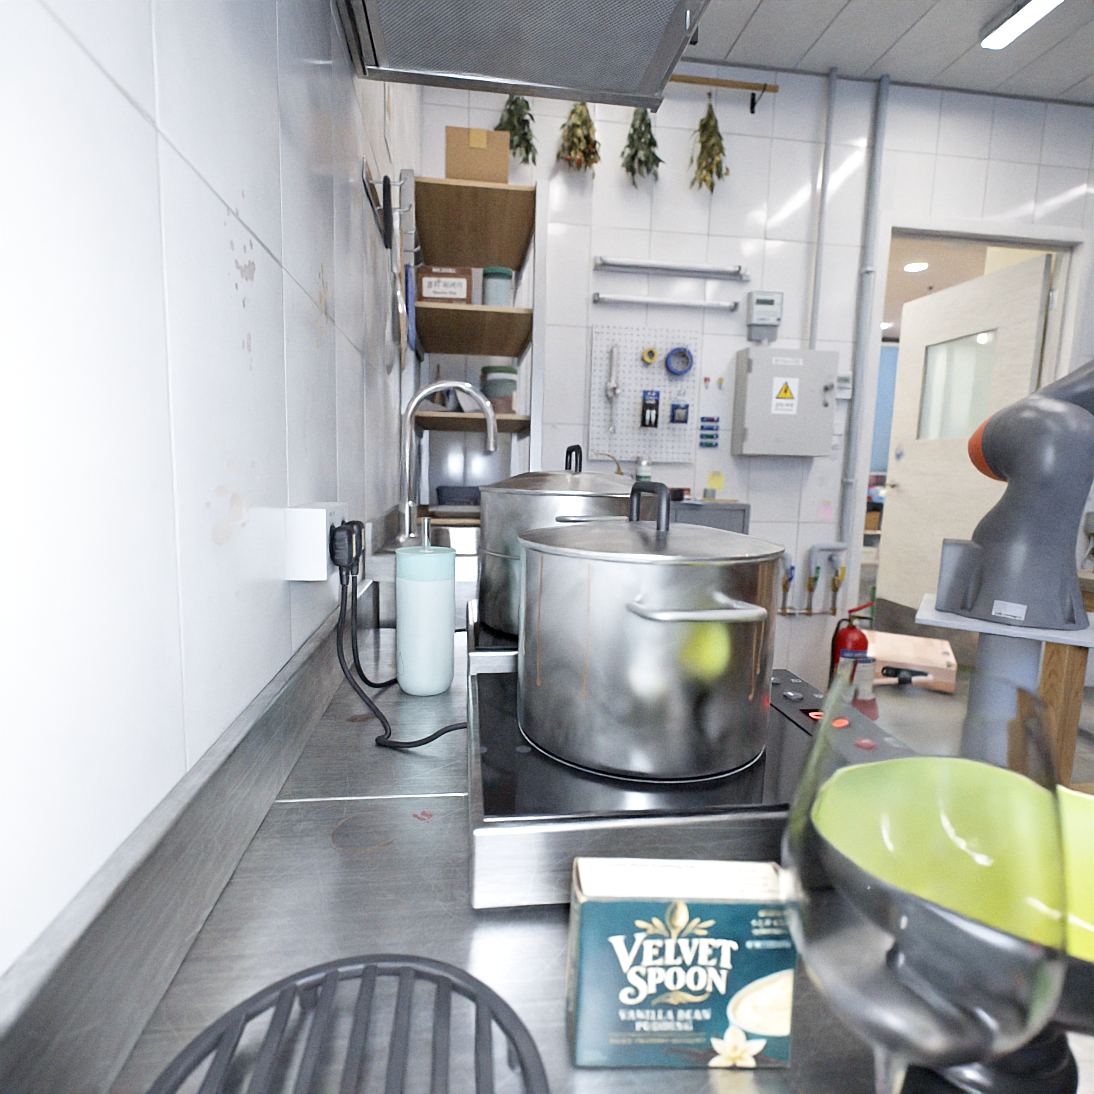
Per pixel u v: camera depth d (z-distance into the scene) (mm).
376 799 539
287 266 621
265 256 553
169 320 375
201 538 424
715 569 430
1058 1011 234
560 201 2471
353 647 728
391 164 1452
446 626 780
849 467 2721
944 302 3489
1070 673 1478
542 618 478
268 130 557
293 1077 293
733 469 2700
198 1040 292
